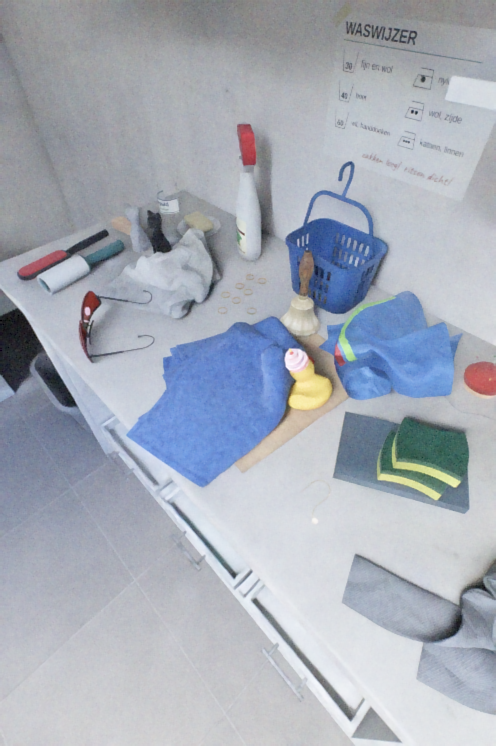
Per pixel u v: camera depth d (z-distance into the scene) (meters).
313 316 0.772
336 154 0.787
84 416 1.441
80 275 0.908
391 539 0.521
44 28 1.339
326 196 0.858
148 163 1.308
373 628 0.457
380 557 0.506
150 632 1.232
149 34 0.995
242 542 0.522
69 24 1.223
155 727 1.090
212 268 0.869
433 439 0.533
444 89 0.602
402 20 0.596
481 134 0.597
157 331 0.800
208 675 1.159
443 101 0.610
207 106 0.977
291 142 0.851
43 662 1.192
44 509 1.500
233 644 1.206
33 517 1.481
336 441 0.620
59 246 1.024
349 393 0.667
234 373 0.673
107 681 1.157
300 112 0.798
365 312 0.702
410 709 0.411
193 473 0.572
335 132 0.765
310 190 0.881
